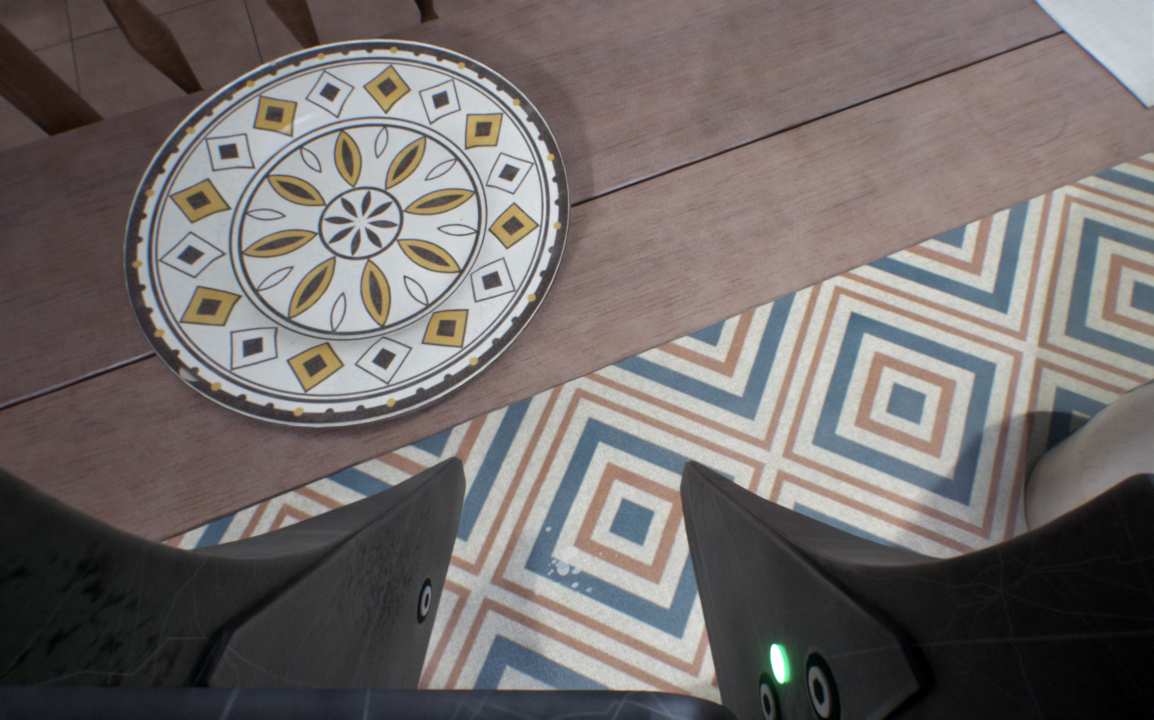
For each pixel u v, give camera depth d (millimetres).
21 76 386
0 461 285
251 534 271
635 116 351
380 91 338
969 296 310
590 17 377
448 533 128
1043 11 377
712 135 346
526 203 310
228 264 307
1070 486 230
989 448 284
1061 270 315
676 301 312
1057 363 298
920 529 271
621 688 250
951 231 323
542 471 281
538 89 358
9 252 322
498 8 379
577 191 334
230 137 325
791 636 78
